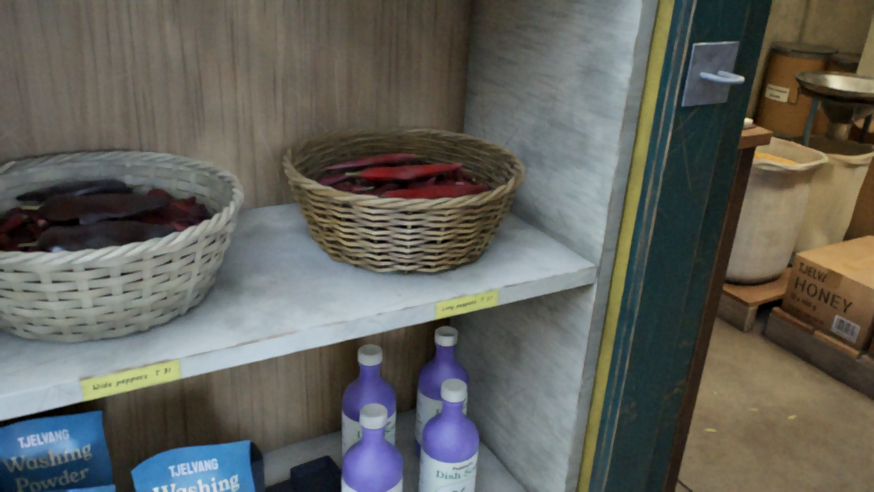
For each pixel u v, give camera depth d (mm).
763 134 1273
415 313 739
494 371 1083
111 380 608
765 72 5031
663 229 799
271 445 1099
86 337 636
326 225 774
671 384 942
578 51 815
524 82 909
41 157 769
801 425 2070
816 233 2763
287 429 1102
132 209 694
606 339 890
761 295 2535
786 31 4975
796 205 2499
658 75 753
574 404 926
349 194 728
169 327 673
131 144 839
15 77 760
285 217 919
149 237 656
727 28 729
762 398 2177
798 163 2613
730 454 1939
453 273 805
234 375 1022
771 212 2461
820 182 2687
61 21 761
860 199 2917
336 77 928
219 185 779
